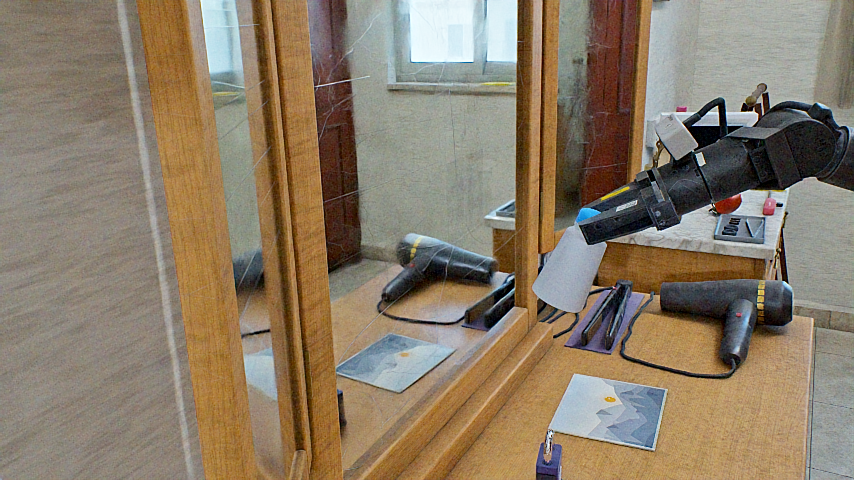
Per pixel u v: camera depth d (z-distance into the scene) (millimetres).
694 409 1095
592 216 769
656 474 946
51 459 548
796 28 2866
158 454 641
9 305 504
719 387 1156
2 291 499
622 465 967
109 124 558
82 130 538
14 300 507
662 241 1789
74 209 540
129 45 566
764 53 2941
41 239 519
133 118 577
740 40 2968
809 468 2188
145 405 621
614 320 1333
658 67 2397
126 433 607
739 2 2933
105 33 546
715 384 1165
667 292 1419
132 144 578
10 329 507
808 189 3004
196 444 681
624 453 992
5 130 488
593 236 773
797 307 3136
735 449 995
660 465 965
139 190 589
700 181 729
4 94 485
